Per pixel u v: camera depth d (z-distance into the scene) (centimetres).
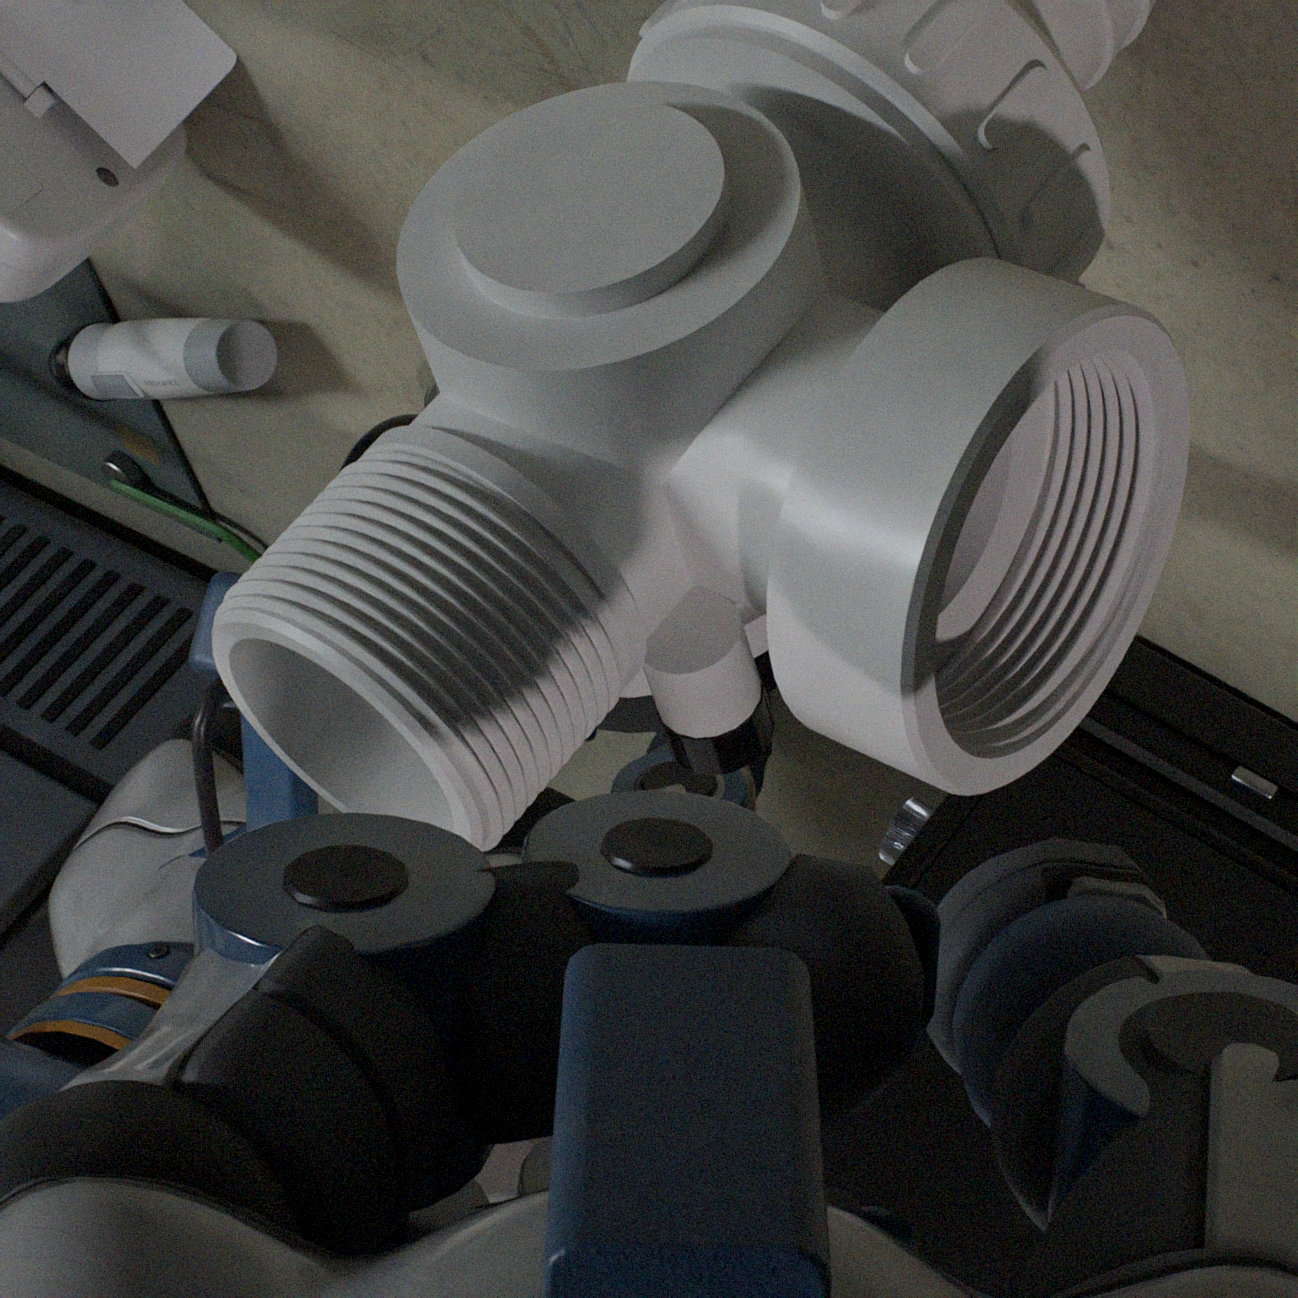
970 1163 47.8
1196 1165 22.3
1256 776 51.8
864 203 37.0
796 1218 15.4
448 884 23.3
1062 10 39.2
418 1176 22.3
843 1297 17.9
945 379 32.5
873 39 36.4
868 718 33.4
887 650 32.6
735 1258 15.1
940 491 32.0
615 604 34.8
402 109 56.7
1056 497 37.0
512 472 34.4
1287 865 51.2
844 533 32.6
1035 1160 25.0
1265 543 49.5
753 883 23.7
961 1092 48.5
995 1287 46.7
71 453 79.4
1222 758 53.9
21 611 79.0
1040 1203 25.2
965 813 51.2
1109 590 36.5
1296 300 44.6
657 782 58.9
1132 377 34.9
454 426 35.2
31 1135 20.0
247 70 59.3
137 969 52.1
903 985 23.7
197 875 23.4
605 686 35.1
